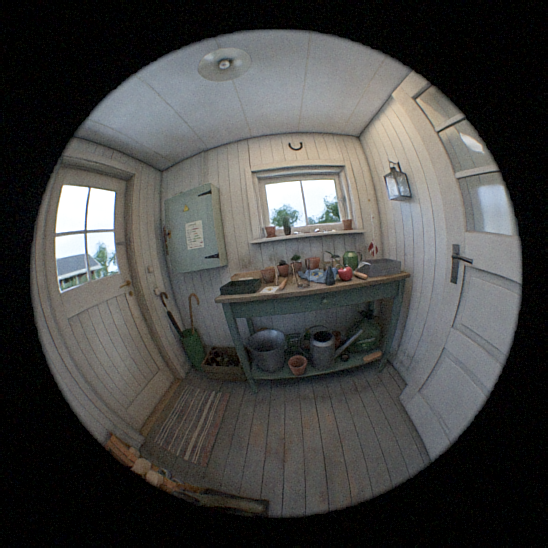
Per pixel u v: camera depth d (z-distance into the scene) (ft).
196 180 3.312
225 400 2.760
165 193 3.391
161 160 2.676
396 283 2.341
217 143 2.913
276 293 2.337
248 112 1.955
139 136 1.318
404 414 1.303
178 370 3.303
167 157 2.682
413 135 1.067
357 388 2.624
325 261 3.484
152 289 3.149
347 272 2.345
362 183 3.156
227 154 3.139
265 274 2.946
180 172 3.247
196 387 3.123
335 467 0.780
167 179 3.289
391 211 2.760
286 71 0.795
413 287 2.379
